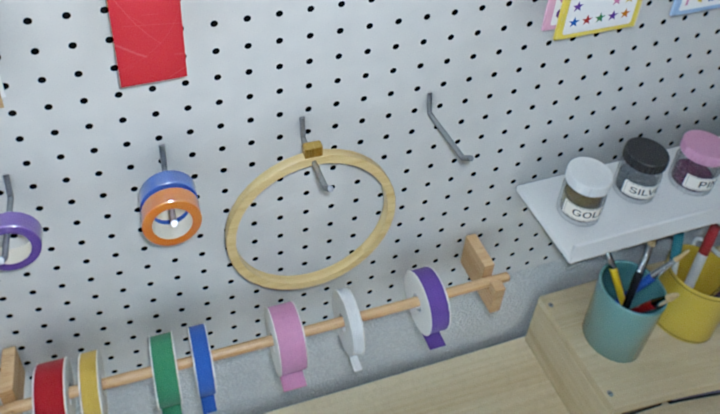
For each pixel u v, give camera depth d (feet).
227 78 1.730
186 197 1.680
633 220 2.188
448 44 1.883
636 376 2.603
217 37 1.654
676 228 2.152
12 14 1.473
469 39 1.896
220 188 1.930
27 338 2.038
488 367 2.956
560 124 2.210
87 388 1.908
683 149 2.243
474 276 2.368
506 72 2.008
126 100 1.677
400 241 2.302
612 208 2.230
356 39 1.782
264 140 1.880
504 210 2.377
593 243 2.054
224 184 1.926
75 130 1.682
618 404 2.516
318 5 1.689
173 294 2.117
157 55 1.469
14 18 1.479
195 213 1.689
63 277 1.942
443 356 3.073
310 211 2.092
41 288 1.941
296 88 1.813
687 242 3.158
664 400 2.571
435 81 1.946
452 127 2.071
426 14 1.803
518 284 2.921
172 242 1.714
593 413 2.628
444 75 1.943
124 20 1.401
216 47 1.669
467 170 2.201
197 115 1.766
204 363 1.981
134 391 2.551
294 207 2.061
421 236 2.321
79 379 1.921
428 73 1.921
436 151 2.109
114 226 1.892
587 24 1.786
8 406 1.923
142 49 1.450
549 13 1.801
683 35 2.150
